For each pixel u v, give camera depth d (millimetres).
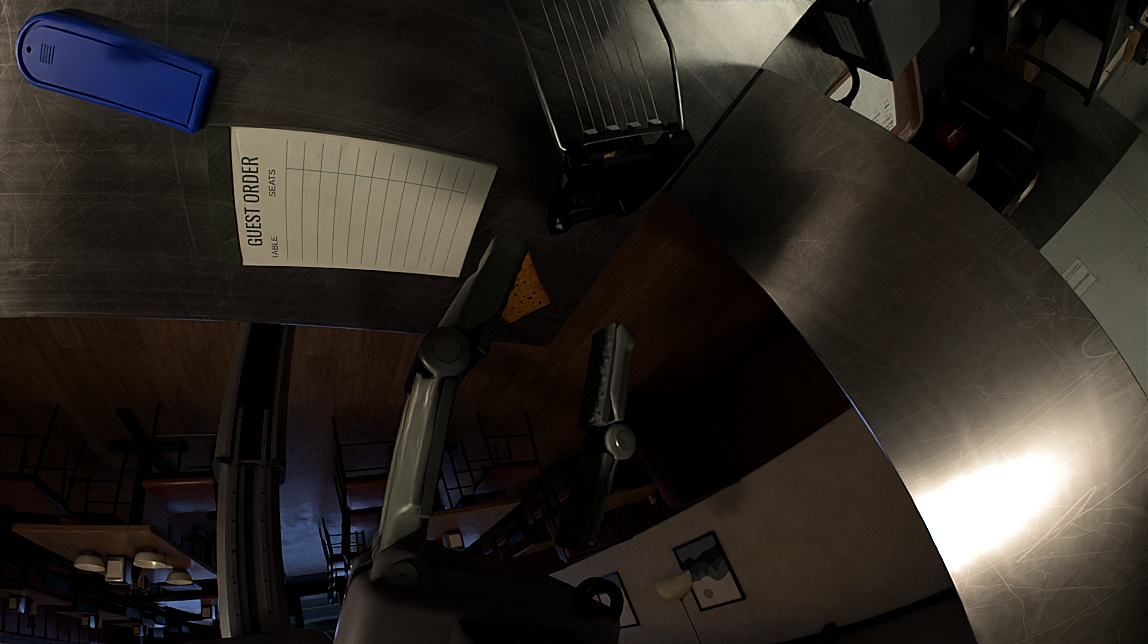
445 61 131
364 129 144
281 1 75
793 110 162
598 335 157
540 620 85
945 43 798
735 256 209
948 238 107
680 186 240
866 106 461
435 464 85
